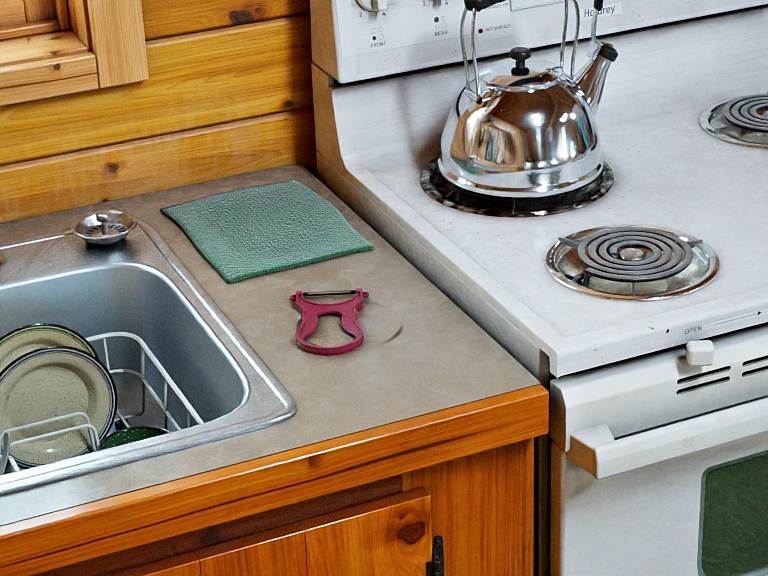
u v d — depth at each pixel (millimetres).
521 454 1911
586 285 2007
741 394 1956
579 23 2194
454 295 2061
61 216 2291
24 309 2130
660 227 2114
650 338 1888
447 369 1898
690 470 1978
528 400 1843
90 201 2321
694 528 2017
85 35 2233
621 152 2333
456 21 2301
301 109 2401
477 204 2281
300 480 1763
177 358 2119
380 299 2050
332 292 2070
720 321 1919
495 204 2279
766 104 2428
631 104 2456
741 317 1930
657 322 1896
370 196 2241
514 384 1865
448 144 2214
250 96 2357
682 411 1930
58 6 2282
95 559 1740
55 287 2137
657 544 2003
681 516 2001
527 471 1924
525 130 2151
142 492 1705
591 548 1963
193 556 1772
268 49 2340
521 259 2058
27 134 2249
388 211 2196
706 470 1993
